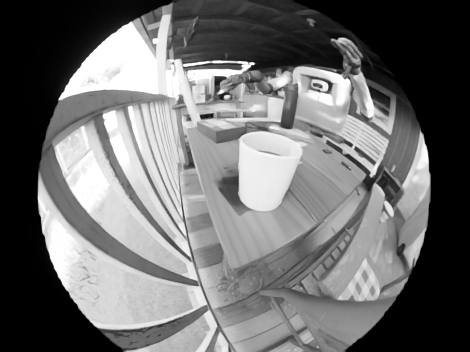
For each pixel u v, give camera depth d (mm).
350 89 321
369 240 122
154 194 358
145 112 363
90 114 50
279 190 150
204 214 976
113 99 93
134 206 204
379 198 204
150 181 333
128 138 215
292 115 491
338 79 306
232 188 219
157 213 964
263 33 872
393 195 713
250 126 532
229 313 447
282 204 194
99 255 71
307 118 671
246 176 152
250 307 477
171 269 635
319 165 297
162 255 699
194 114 566
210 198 201
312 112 608
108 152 124
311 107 590
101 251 69
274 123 625
